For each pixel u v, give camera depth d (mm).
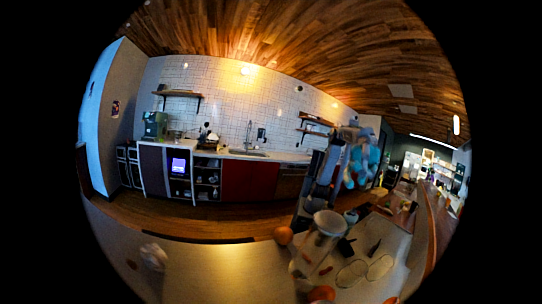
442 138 1019
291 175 1999
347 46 912
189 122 1785
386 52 634
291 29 910
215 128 2004
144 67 995
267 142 2455
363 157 217
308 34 939
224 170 1625
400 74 797
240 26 901
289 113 2488
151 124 1163
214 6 486
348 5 325
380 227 545
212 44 1240
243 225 1452
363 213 744
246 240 1199
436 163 1515
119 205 597
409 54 380
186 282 130
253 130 2287
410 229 406
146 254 109
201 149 1600
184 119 1734
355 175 3020
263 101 2221
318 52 1252
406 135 3153
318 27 774
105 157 484
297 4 510
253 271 248
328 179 740
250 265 269
